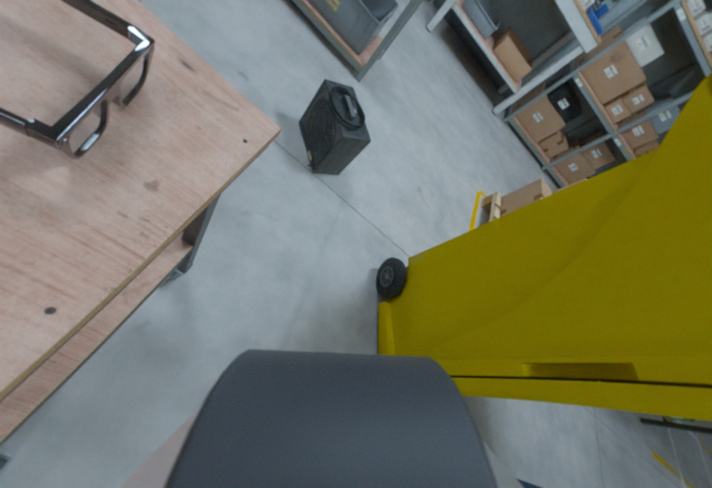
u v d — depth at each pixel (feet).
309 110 4.539
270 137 1.254
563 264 2.575
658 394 1.869
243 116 1.208
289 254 4.035
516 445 5.531
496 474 0.178
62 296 0.743
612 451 7.539
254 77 4.625
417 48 8.310
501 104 9.857
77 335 1.769
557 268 2.608
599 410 7.862
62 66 0.901
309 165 4.511
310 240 4.299
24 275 0.720
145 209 0.902
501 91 10.997
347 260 4.576
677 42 8.822
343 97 4.153
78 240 0.792
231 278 3.497
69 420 2.448
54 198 0.793
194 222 1.930
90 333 1.802
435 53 8.920
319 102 4.421
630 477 7.619
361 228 4.952
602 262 2.297
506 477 0.176
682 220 2.005
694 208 1.977
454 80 9.130
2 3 0.871
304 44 5.559
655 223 2.107
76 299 0.755
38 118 0.829
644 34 8.107
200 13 4.411
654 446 9.071
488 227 3.319
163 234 0.909
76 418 2.471
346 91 4.183
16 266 0.717
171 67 1.094
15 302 0.699
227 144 1.128
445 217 6.502
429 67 8.386
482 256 3.292
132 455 2.586
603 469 7.018
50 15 0.928
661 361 1.890
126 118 0.952
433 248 3.976
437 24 9.699
